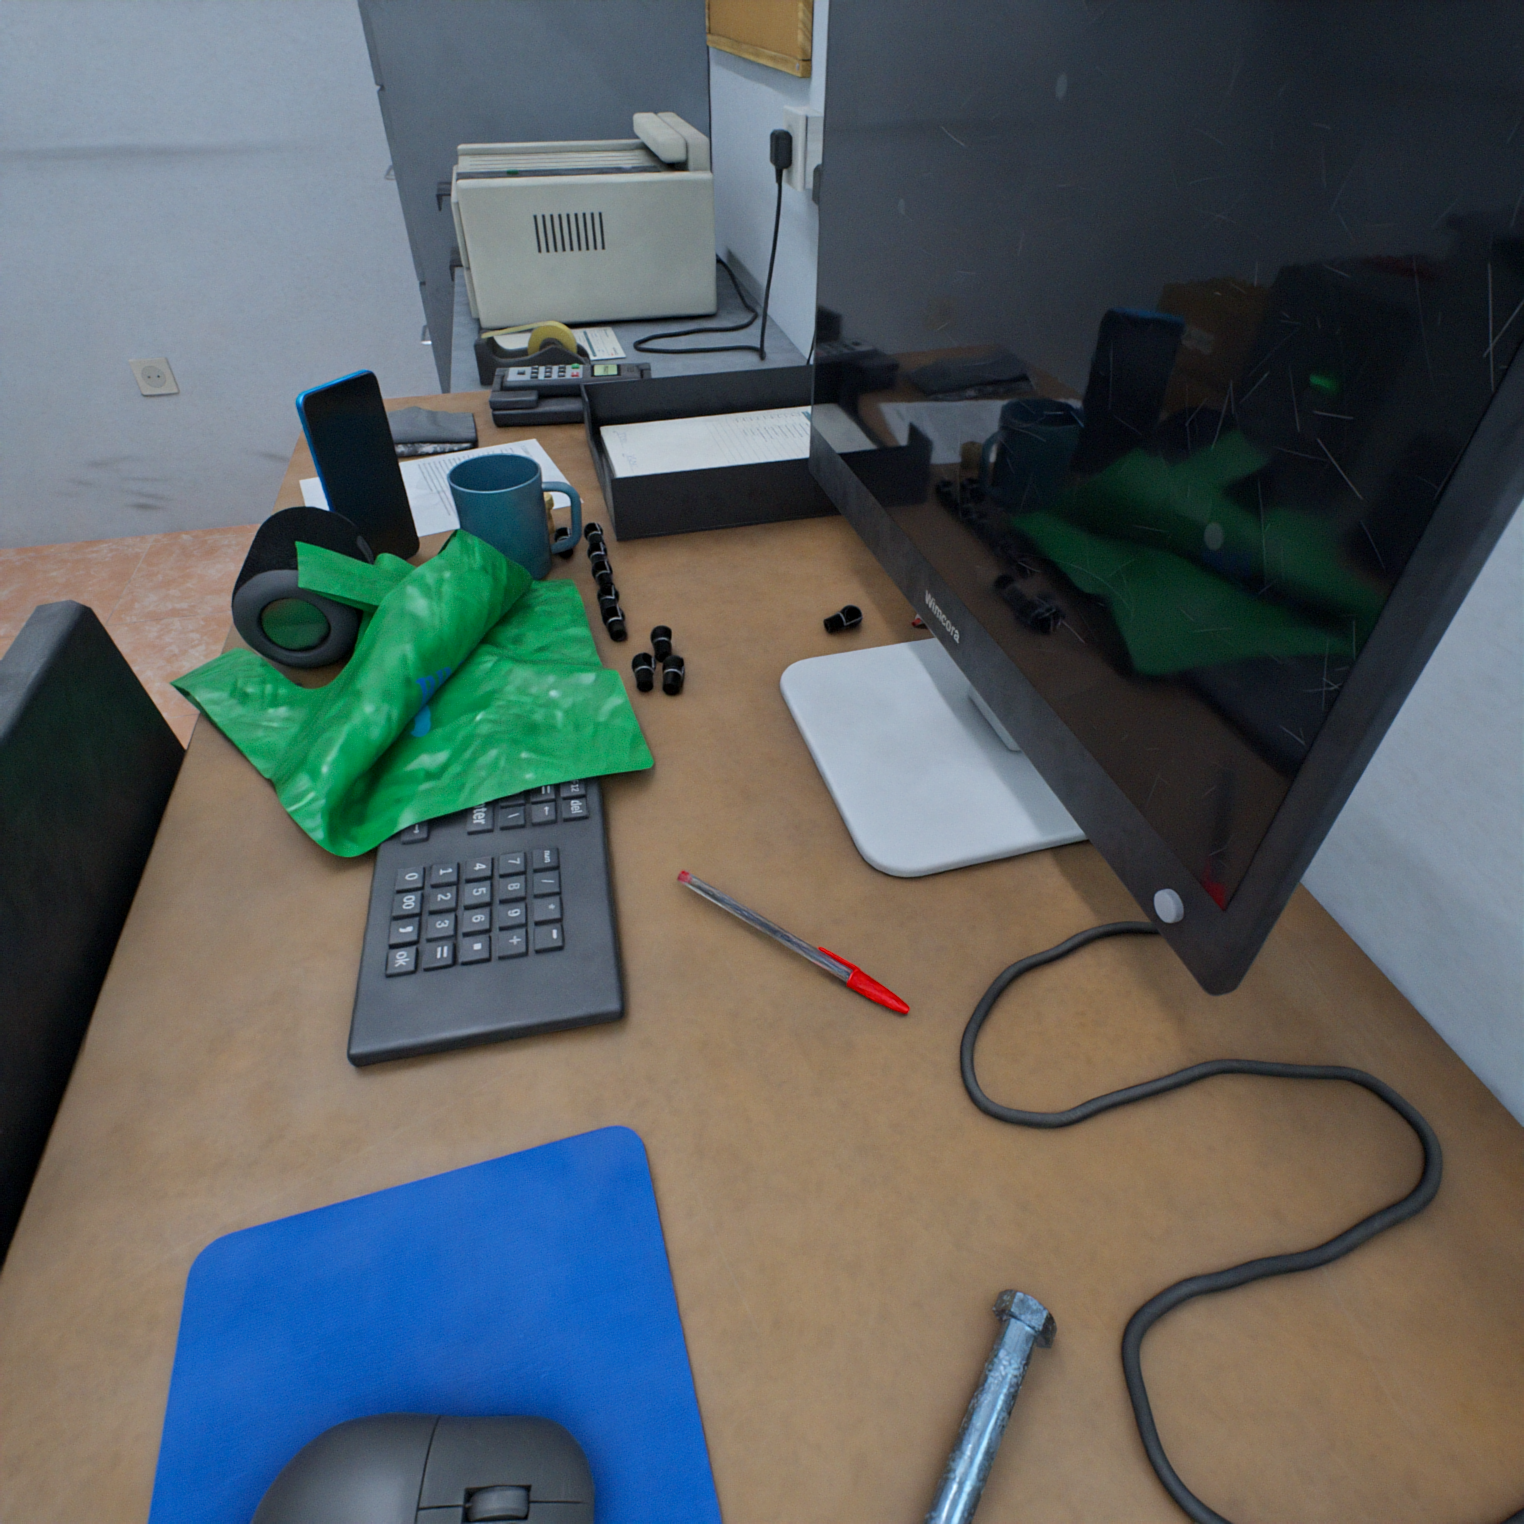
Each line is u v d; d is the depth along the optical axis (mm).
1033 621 457
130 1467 326
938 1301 368
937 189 477
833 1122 425
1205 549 333
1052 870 545
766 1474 326
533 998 459
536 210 1331
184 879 535
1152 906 403
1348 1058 452
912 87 484
